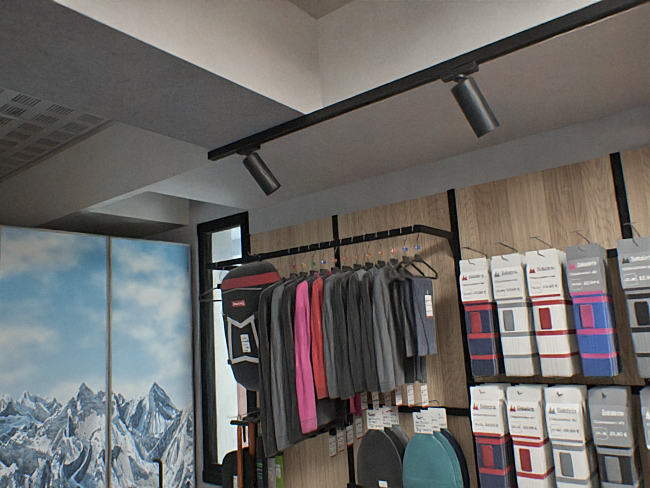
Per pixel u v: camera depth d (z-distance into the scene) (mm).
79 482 2522
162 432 2917
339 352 1921
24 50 1235
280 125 1769
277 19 1656
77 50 1248
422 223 2262
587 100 1743
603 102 1769
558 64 1474
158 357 2965
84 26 1155
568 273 1667
